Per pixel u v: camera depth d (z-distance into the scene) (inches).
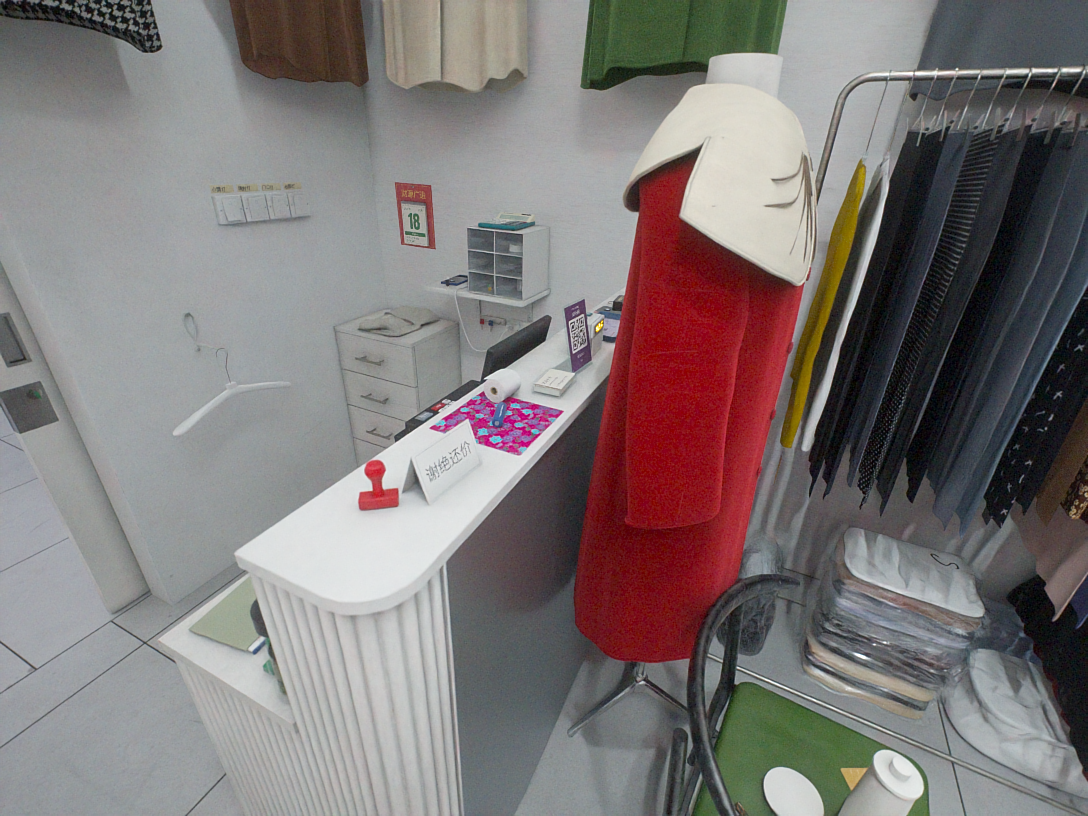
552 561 40.77
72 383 55.32
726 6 50.89
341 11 64.95
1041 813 52.44
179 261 61.44
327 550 22.98
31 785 50.98
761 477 77.39
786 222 26.13
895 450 46.34
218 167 63.08
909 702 59.28
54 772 52.06
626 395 33.49
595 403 41.79
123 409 59.57
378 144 82.75
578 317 41.80
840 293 50.69
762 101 27.25
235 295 68.70
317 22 62.66
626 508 35.13
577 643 57.41
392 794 27.69
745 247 24.79
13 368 53.93
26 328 54.14
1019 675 59.71
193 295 63.78
